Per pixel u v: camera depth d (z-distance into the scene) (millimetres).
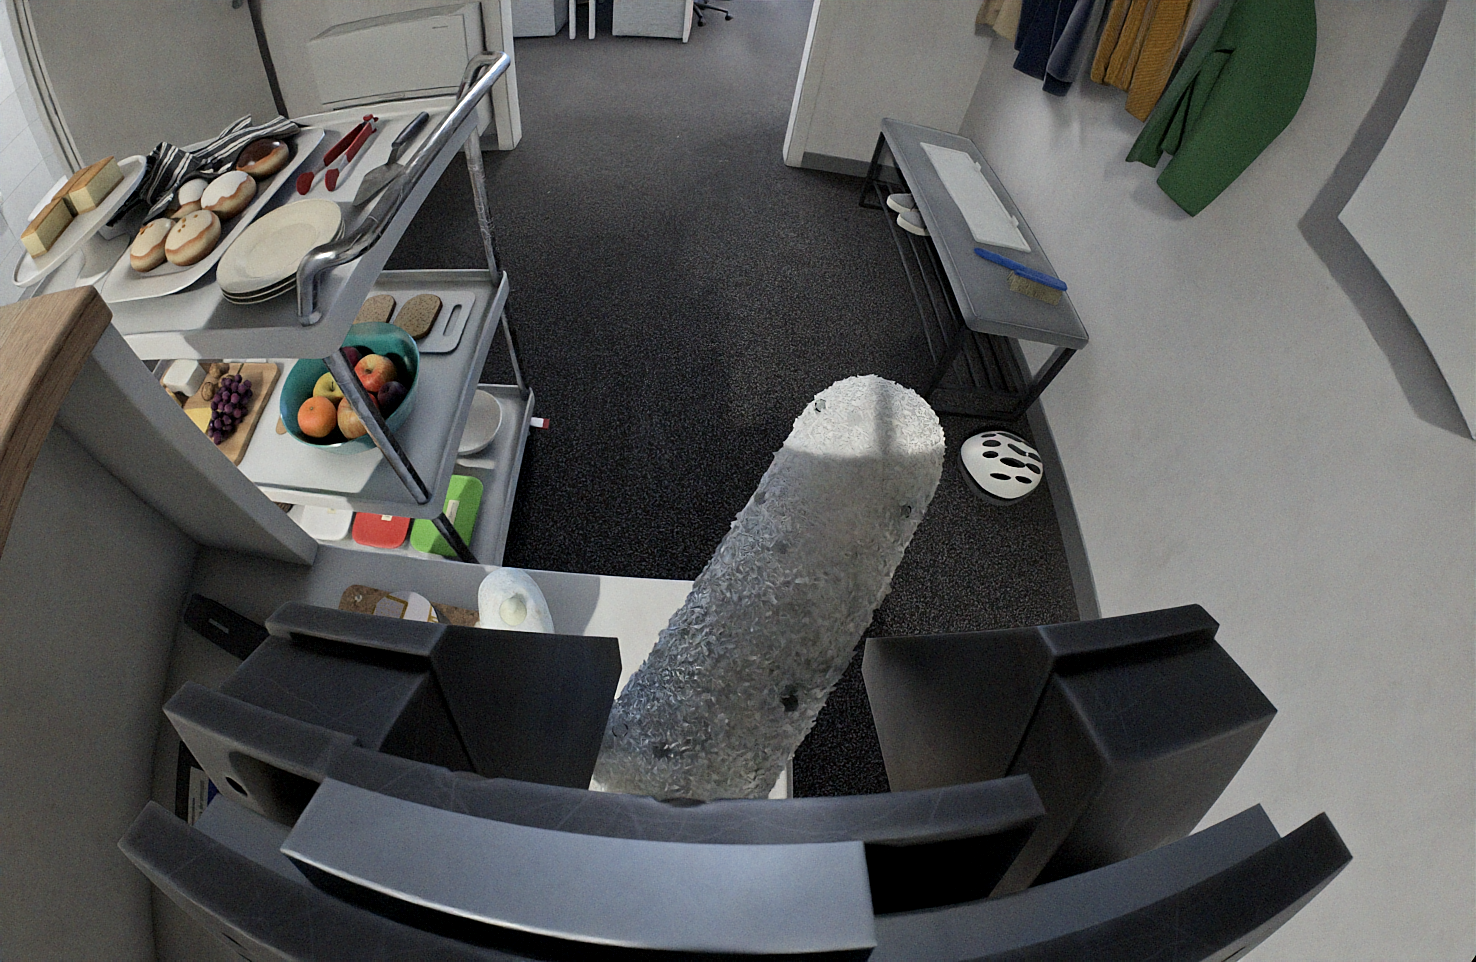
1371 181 348
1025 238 1441
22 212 1351
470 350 905
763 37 3299
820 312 1735
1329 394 570
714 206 1993
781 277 1806
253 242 475
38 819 130
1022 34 1214
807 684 122
